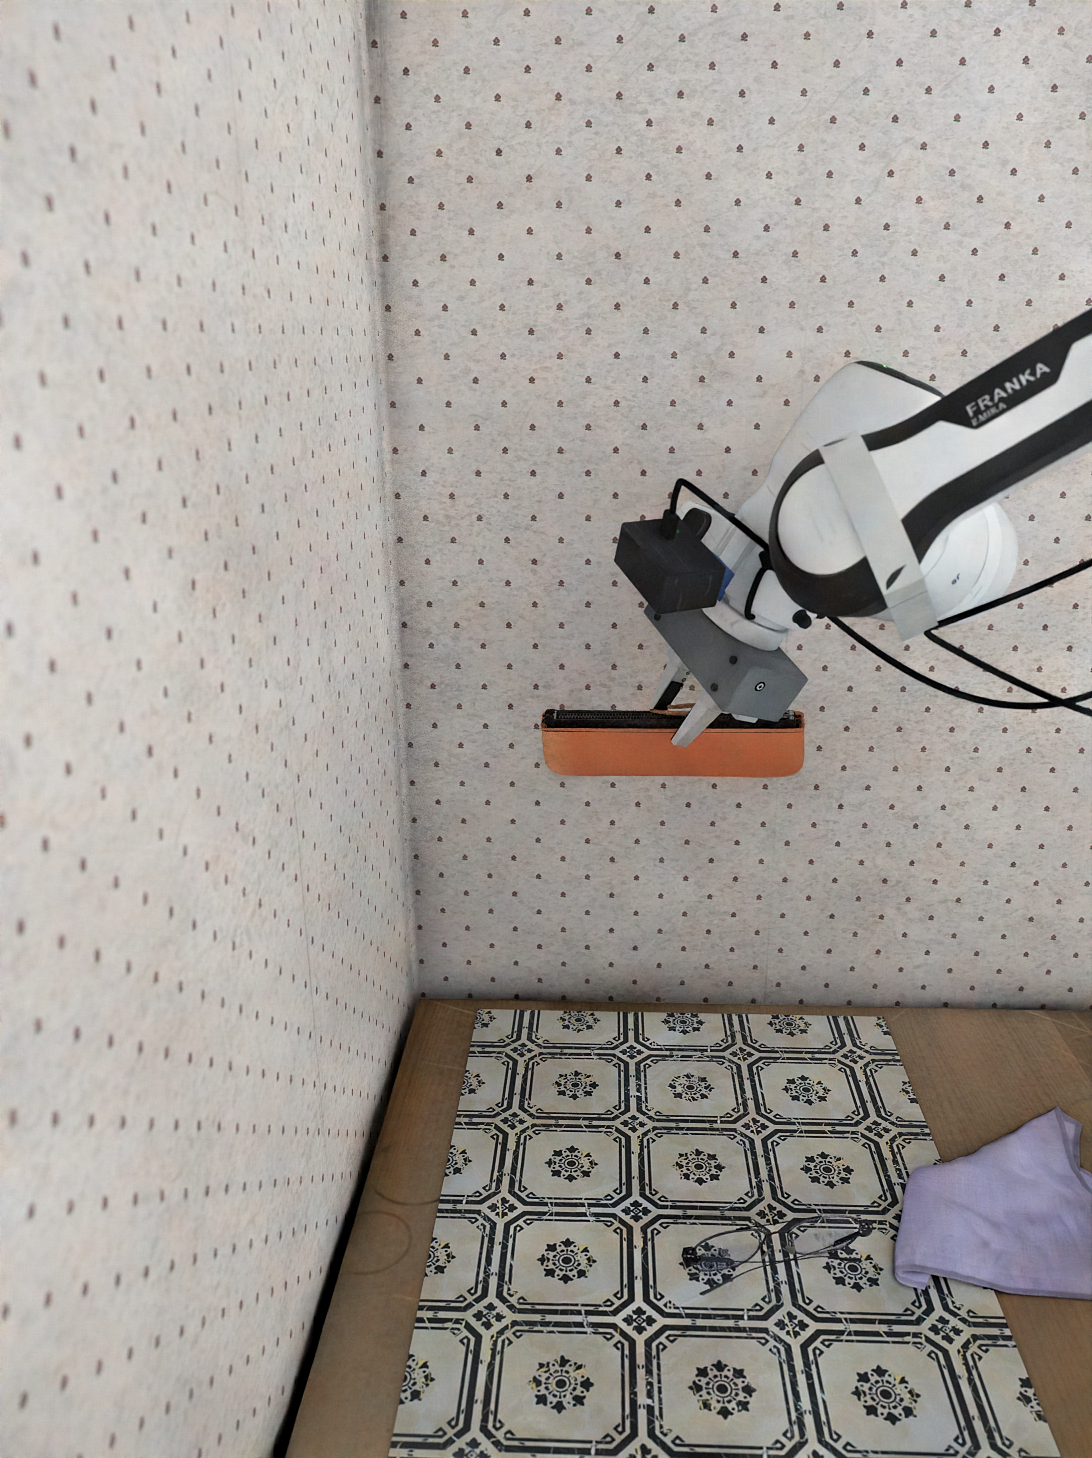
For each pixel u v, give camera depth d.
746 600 0.776
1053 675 1.030
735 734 0.862
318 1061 0.785
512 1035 1.077
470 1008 1.127
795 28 0.875
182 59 0.523
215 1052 0.577
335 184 0.814
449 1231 0.840
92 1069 0.439
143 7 0.479
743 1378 0.719
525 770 1.082
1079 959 1.120
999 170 0.900
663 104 0.896
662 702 0.876
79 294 0.423
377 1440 0.684
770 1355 0.736
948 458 0.599
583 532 1.007
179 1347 0.531
